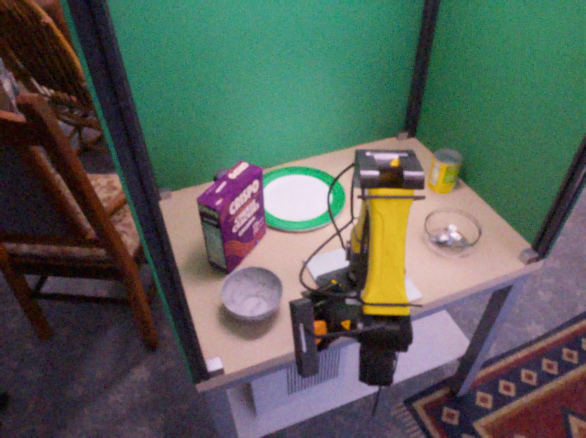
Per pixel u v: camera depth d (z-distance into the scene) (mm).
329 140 1382
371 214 649
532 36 938
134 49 1009
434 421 1492
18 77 2205
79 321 1829
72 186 1144
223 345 923
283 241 1136
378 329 638
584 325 1742
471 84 1152
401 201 633
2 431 1502
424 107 1372
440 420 1494
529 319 1777
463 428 1472
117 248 1365
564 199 936
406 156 681
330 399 1326
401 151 701
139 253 1541
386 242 638
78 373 1658
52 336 1779
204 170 1286
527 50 960
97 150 2667
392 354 701
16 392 1606
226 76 1130
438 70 1262
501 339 1716
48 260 1507
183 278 1056
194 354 806
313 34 1142
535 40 934
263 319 967
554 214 980
